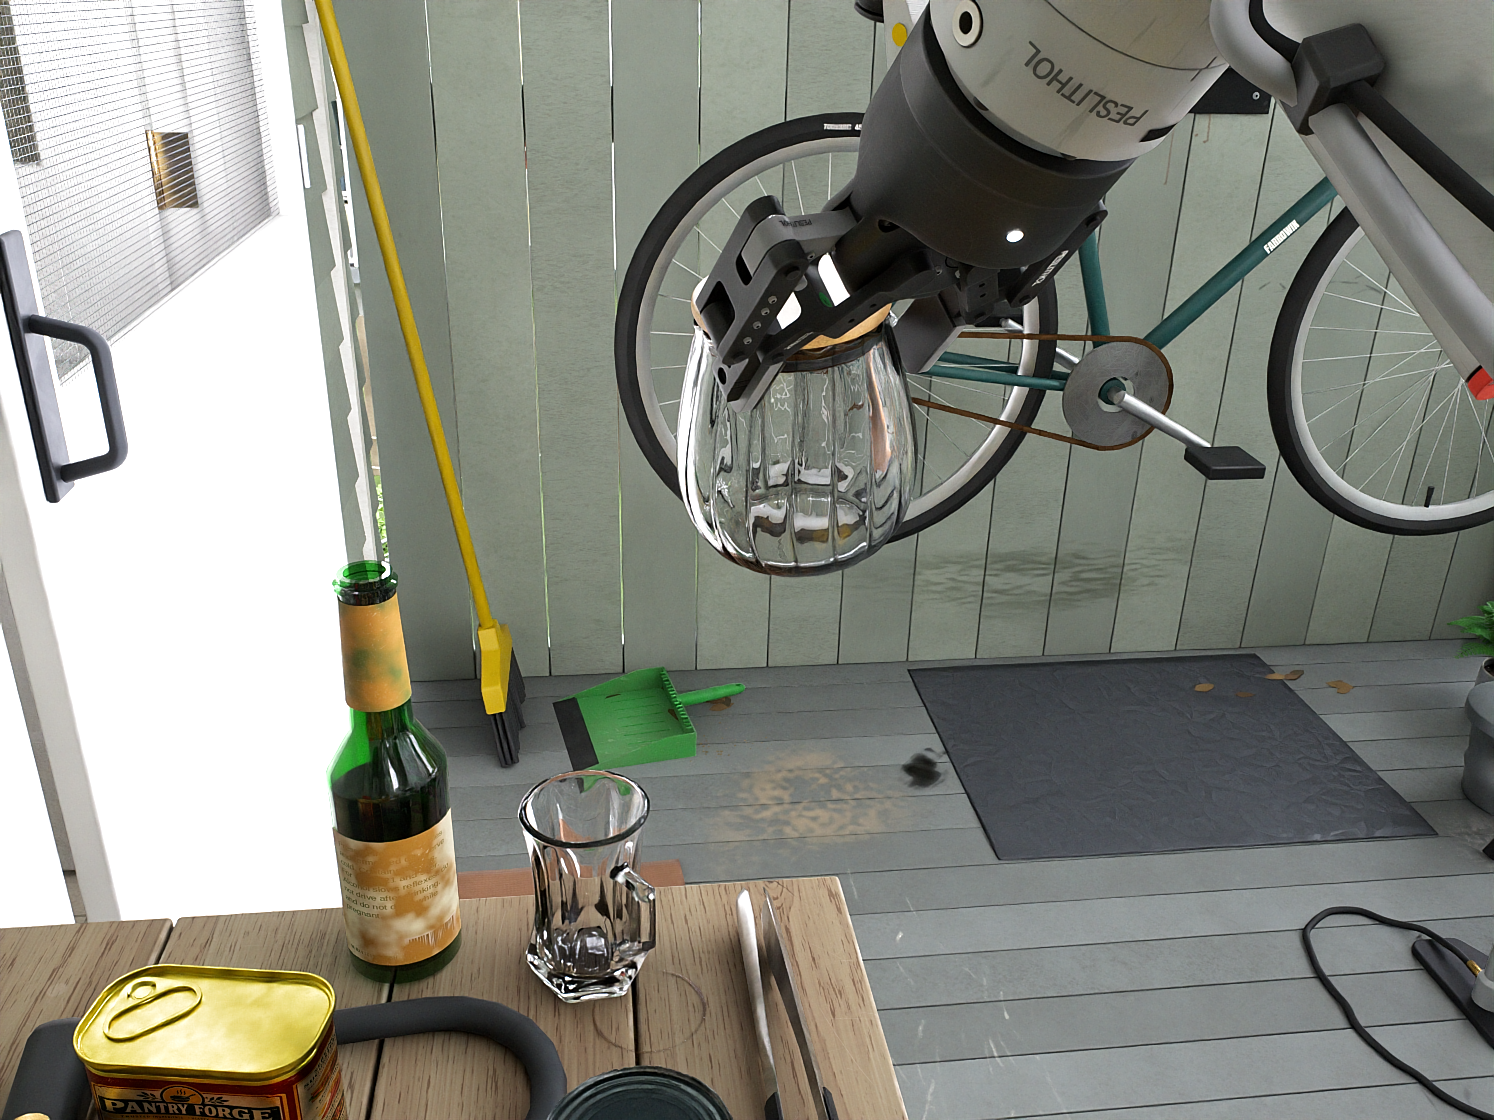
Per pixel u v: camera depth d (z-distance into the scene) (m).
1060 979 1.749
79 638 0.862
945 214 0.369
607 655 2.469
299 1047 0.526
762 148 1.786
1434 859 2.014
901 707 2.402
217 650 1.197
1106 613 2.571
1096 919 1.864
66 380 0.885
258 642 1.344
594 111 2.055
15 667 1.753
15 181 0.786
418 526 2.311
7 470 0.779
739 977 0.682
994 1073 1.595
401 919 0.651
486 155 2.062
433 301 2.148
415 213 2.085
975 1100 1.555
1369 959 1.800
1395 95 0.239
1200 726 2.359
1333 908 1.884
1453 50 0.229
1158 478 2.459
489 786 2.133
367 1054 0.627
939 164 0.359
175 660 1.078
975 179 0.355
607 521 2.353
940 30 0.338
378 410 2.213
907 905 1.883
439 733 2.278
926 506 2.062
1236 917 1.875
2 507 0.788
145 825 0.976
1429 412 2.474
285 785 1.439
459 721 2.316
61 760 0.864
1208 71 0.320
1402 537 2.585
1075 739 2.308
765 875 1.937
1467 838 2.066
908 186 0.371
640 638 2.462
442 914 0.666
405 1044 0.633
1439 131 0.234
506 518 2.325
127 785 0.941
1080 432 2.001
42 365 0.798
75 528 0.861
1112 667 2.557
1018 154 0.346
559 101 2.042
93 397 0.899
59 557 0.834
